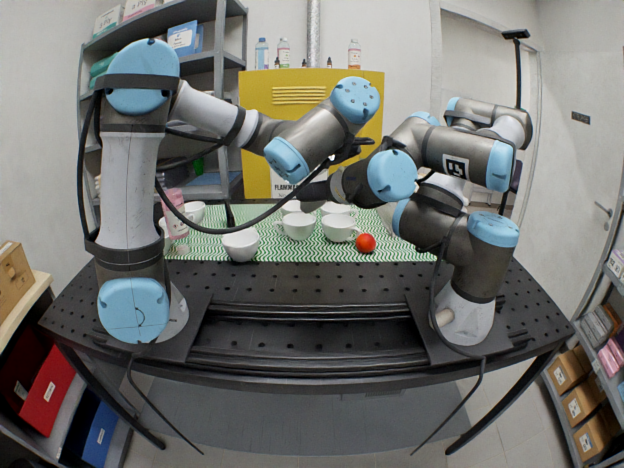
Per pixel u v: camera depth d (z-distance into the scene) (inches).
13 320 11.72
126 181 8.05
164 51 6.33
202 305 18.77
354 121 12.33
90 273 23.27
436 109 54.74
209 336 17.86
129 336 9.40
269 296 22.22
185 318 16.93
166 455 30.42
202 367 15.02
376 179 11.50
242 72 37.29
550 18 28.27
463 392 43.95
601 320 25.40
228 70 51.66
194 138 12.32
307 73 37.59
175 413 32.07
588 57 20.33
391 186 11.48
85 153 44.45
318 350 17.26
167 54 6.46
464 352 13.02
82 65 32.65
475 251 13.54
